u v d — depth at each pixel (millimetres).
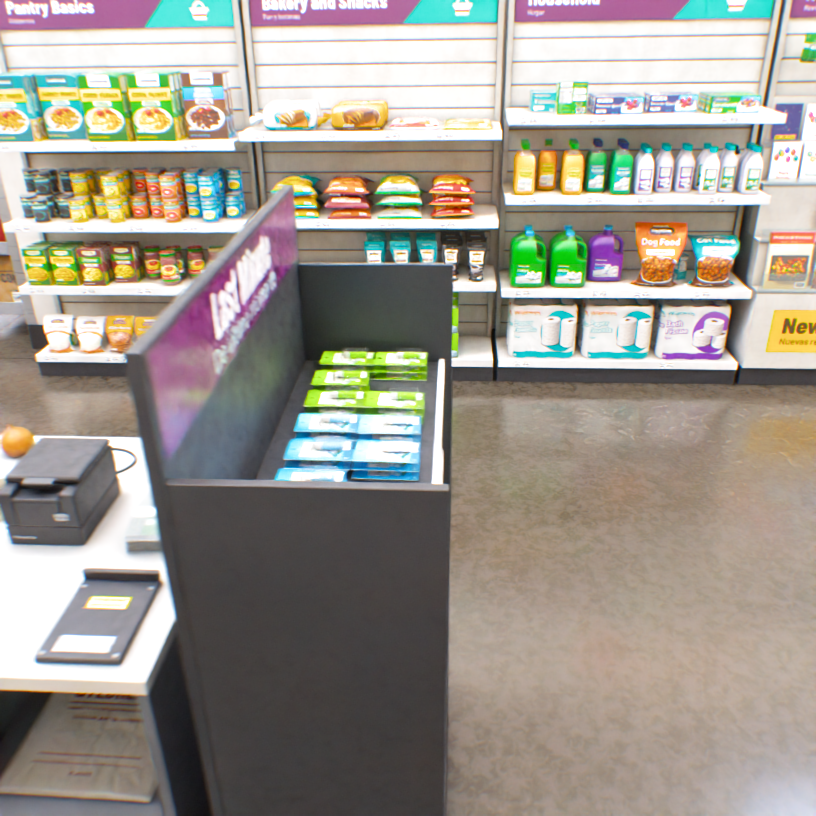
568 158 3568
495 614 2529
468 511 3042
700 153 3808
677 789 1960
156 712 1249
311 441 1414
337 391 1560
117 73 3572
